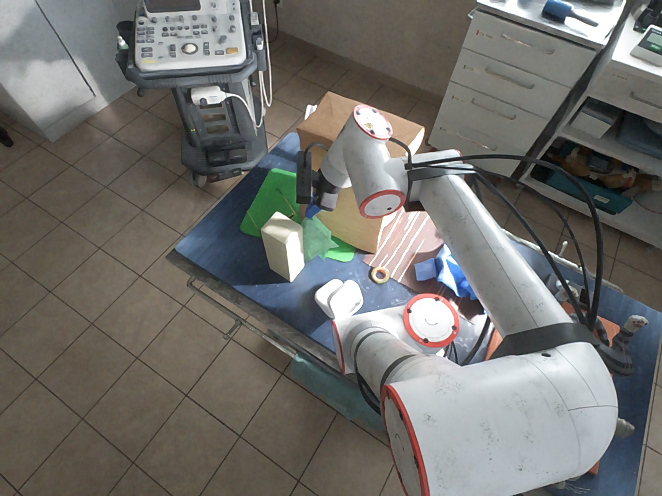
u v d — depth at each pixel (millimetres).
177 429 1484
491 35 1551
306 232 885
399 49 2383
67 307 1718
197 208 2030
